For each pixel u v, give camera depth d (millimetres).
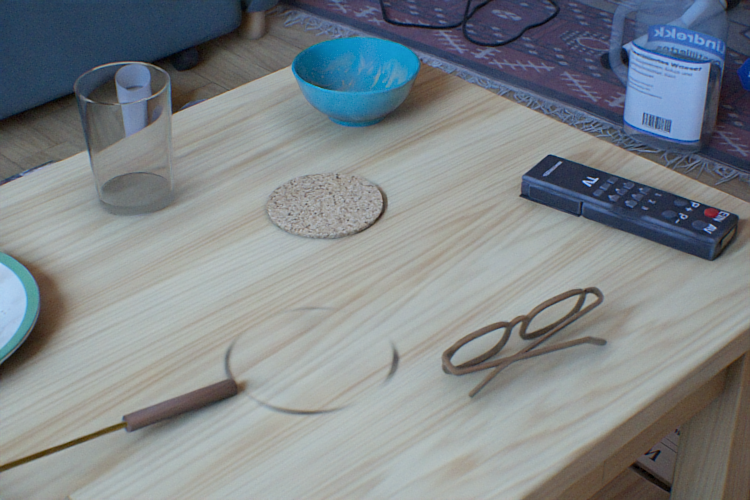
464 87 1273
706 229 1027
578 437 864
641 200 1062
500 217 1083
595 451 867
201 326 966
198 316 976
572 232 1064
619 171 1141
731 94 2220
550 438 863
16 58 2047
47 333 961
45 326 968
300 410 889
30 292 970
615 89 2239
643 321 966
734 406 1091
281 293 999
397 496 821
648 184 1123
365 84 1253
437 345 945
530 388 905
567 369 921
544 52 2359
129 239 1062
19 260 1039
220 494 824
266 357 936
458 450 855
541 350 900
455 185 1125
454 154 1168
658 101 2027
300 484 831
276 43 2414
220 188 1125
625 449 1006
